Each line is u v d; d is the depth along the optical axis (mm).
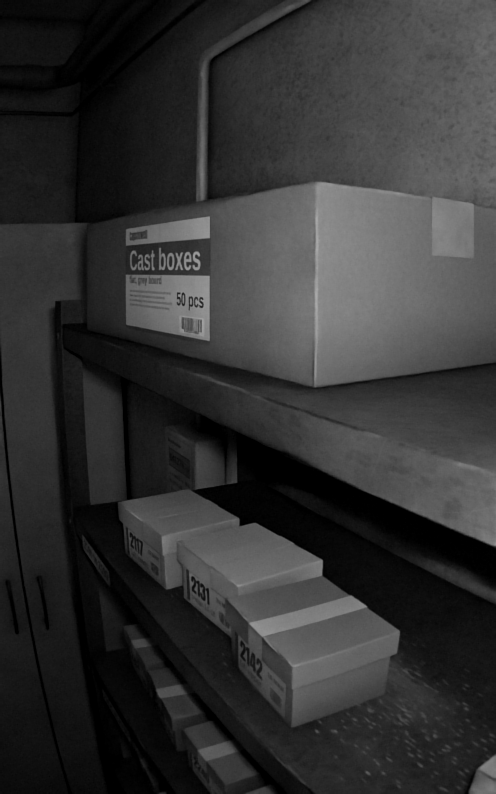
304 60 803
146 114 1331
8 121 1755
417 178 644
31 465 1429
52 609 1486
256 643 430
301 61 809
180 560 586
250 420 363
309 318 369
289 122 847
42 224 1379
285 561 548
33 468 1432
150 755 643
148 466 1432
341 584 627
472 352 452
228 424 388
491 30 525
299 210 369
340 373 381
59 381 796
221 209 442
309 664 389
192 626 543
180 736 652
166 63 1224
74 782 1555
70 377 814
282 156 869
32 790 1486
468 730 376
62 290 1423
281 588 496
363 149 717
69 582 1504
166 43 1221
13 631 1436
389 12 646
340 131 751
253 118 931
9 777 1446
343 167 753
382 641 416
